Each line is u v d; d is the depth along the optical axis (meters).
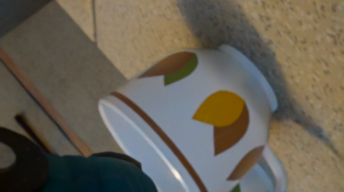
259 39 0.369
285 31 0.340
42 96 1.938
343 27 0.297
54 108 1.931
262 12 0.346
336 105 0.349
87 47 1.982
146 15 0.484
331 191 0.429
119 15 0.533
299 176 0.455
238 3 0.360
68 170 0.096
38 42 1.979
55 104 1.934
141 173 0.100
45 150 1.856
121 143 0.433
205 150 0.369
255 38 0.372
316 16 0.308
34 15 1.999
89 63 1.970
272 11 0.337
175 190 0.430
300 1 0.310
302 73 0.355
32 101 1.933
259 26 0.359
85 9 0.598
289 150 0.439
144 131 0.364
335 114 0.356
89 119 1.928
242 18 0.368
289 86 0.377
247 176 0.494
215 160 0.372
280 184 0.386
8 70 1.954
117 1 0.515
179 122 0.367
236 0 0.360
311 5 0.305
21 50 1.970
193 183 0.368
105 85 1.956
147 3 0.467
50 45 1.978
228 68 0.386
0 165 0.091
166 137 0.364
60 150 1.902
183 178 0.365
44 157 0.095
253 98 0.385
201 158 0.368
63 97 1.941
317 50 0.327
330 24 0.303
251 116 0.380
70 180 0.095
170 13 0.446
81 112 1.932
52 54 1.971
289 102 0.391
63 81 1.953
